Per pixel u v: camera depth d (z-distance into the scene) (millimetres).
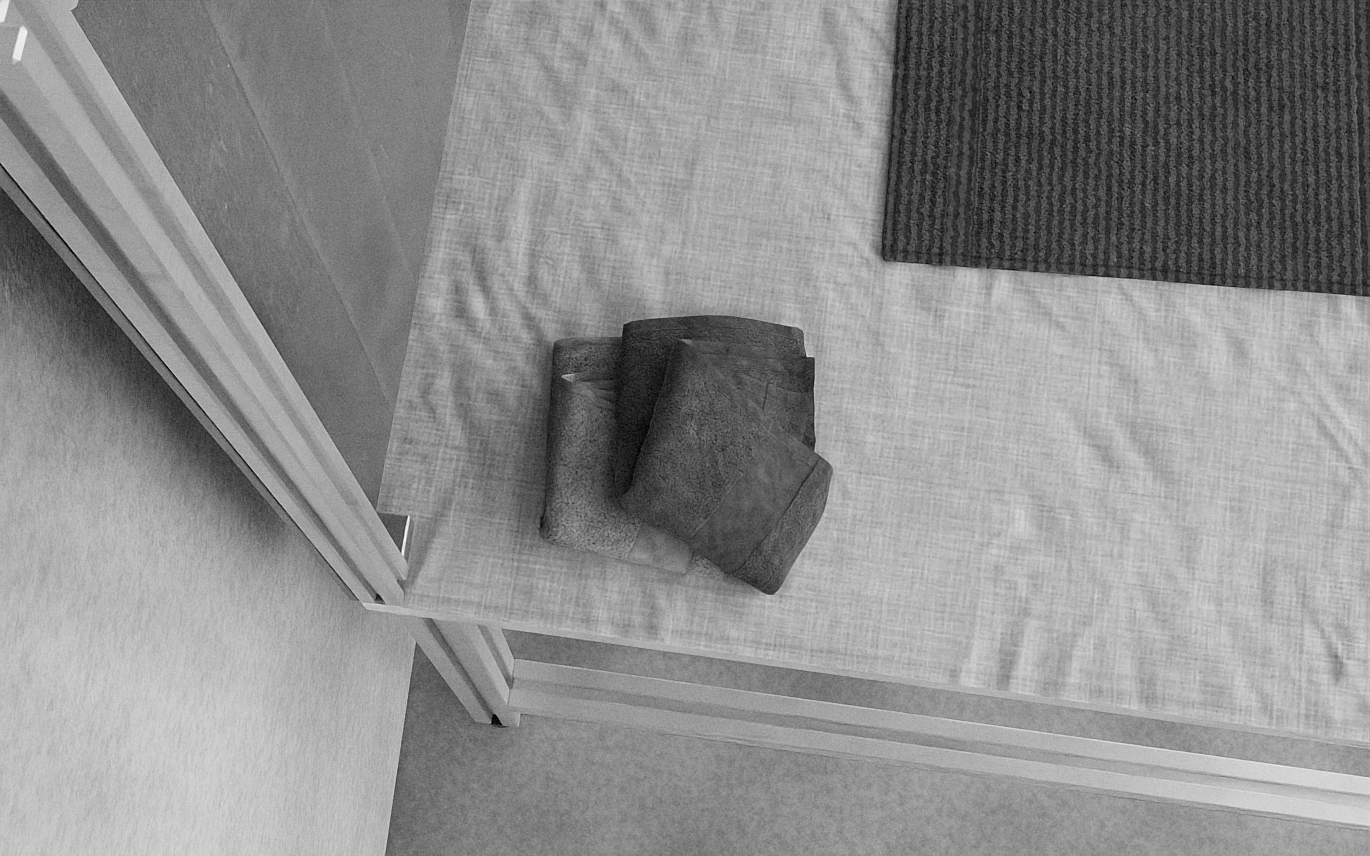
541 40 1388
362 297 1134
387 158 1151
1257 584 1292
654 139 1369
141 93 668
